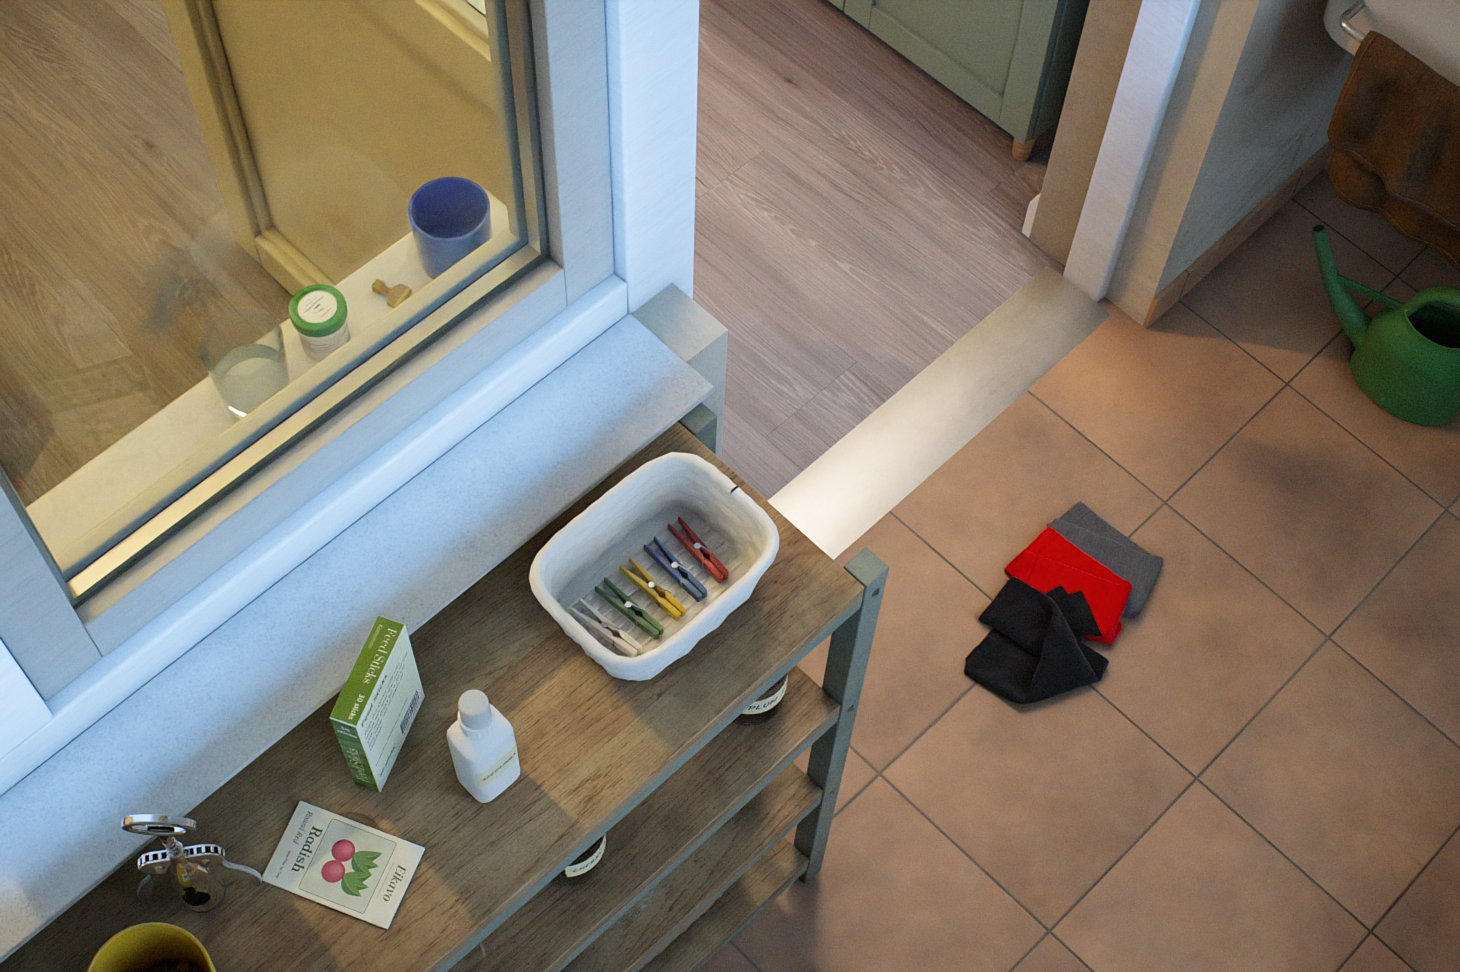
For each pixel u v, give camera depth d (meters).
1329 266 2.696
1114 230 2.700
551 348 1.689
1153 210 2.639
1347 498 2.677
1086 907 2.370
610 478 1.724
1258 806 2.439
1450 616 2.580
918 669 2.540
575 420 1.692
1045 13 2.644
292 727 1.544
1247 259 2.895
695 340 1.741
